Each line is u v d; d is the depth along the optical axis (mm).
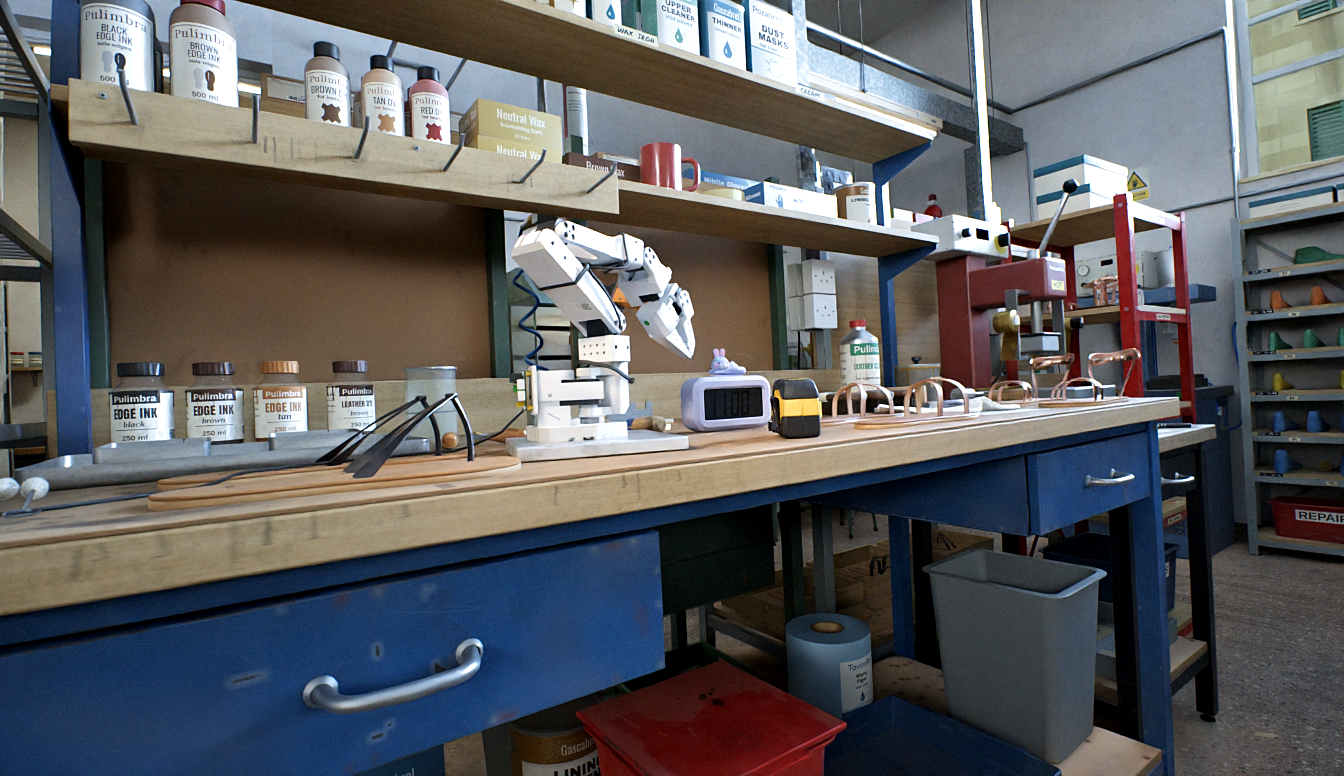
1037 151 4194
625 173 1180
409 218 1158
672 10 1219
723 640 2404
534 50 1122
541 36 1079
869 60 5279
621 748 791
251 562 370
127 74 731
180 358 956
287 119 787
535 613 505
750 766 740
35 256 885
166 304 949
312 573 419
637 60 1175
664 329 798
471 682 474
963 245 1784
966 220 1799
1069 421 976
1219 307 3433
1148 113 3674
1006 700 1267
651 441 630
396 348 1137
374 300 1119
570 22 1044
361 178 835
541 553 512
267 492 417
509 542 497
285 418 841
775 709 870
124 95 644
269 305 1026
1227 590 2647
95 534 331
